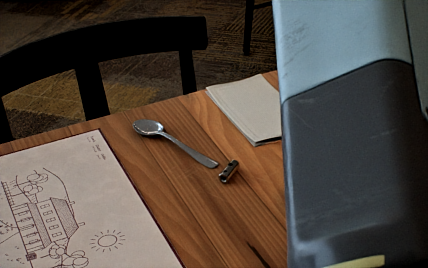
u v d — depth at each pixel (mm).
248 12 3168
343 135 439
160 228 1109
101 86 1750
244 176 1199
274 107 1354
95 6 3845
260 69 3146
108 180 1219
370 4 452
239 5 3698
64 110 3010
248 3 3150
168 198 1170
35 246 1100
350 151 433
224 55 3278
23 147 1327
